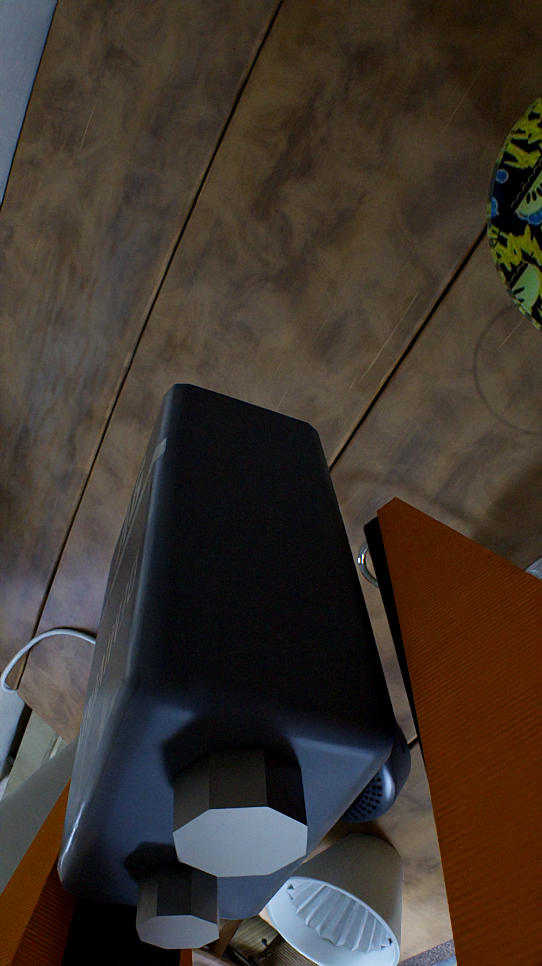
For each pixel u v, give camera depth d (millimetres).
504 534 358
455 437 349
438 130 284
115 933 51
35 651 645
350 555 54
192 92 333
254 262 362
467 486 357
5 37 342
